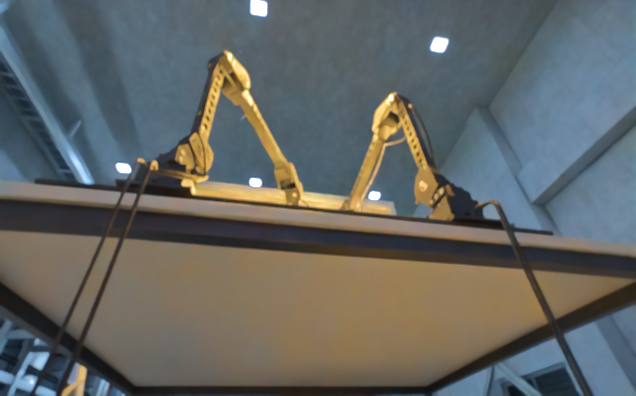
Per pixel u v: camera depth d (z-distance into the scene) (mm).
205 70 8159
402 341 1055
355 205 1248
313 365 1239
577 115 6195
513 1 7232
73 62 7882
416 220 611
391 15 7346
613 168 5831
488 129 8613
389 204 2327
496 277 727
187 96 8688
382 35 7678
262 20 7321
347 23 7444
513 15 7454
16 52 6913
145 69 8072
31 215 462
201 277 673
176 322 858
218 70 851
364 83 8613
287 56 7978
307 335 972
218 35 7528
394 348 1111
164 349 1026
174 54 7818
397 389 1592
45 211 469
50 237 546
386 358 1204
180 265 633
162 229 490
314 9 7191
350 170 11049
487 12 7378
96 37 7461
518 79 8204
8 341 6729
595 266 632
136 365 1149
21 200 473
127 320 834
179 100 8768
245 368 1237
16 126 8967
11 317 701
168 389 1400
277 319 865
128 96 8614
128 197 499
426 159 847
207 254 606
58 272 634
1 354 6124
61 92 8466
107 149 9943
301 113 9251
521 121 8001
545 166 6807
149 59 7885
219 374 1293
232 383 1422
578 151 6119
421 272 694
